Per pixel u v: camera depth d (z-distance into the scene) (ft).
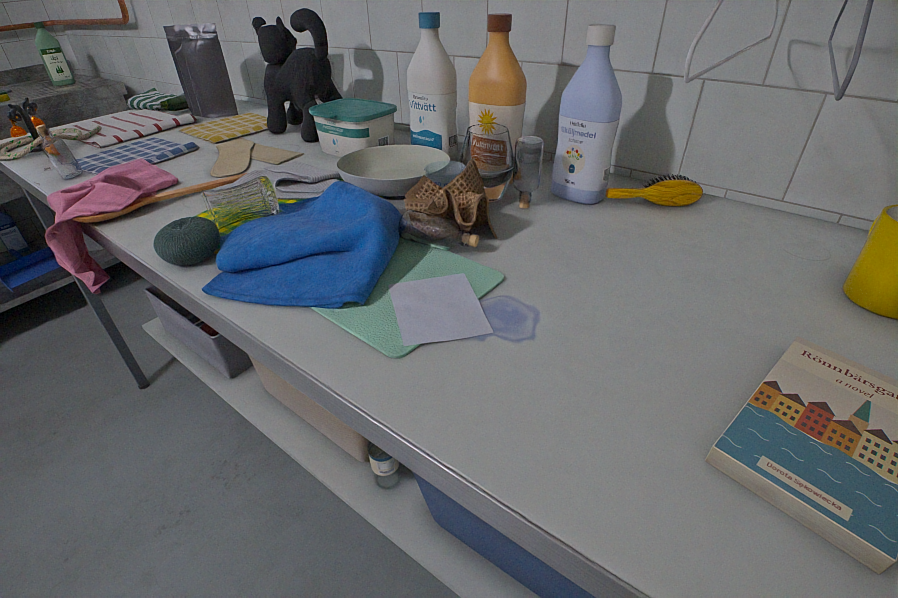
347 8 3.180
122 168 2.817
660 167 2.414
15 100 5.351
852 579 0.826
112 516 4.022
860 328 1.421
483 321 1.501
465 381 1.288
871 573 0.832
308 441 3.799
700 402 1.198
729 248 1.856
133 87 6.043
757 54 1.924
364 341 1.436
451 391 1.259
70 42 6.715
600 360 1.341
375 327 1.478
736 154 2.162
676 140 2.300
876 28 1.651
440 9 2.750
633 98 2.329
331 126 2.820
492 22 2.068
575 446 1.100
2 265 6.250
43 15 6.393
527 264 1.792
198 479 4.328
